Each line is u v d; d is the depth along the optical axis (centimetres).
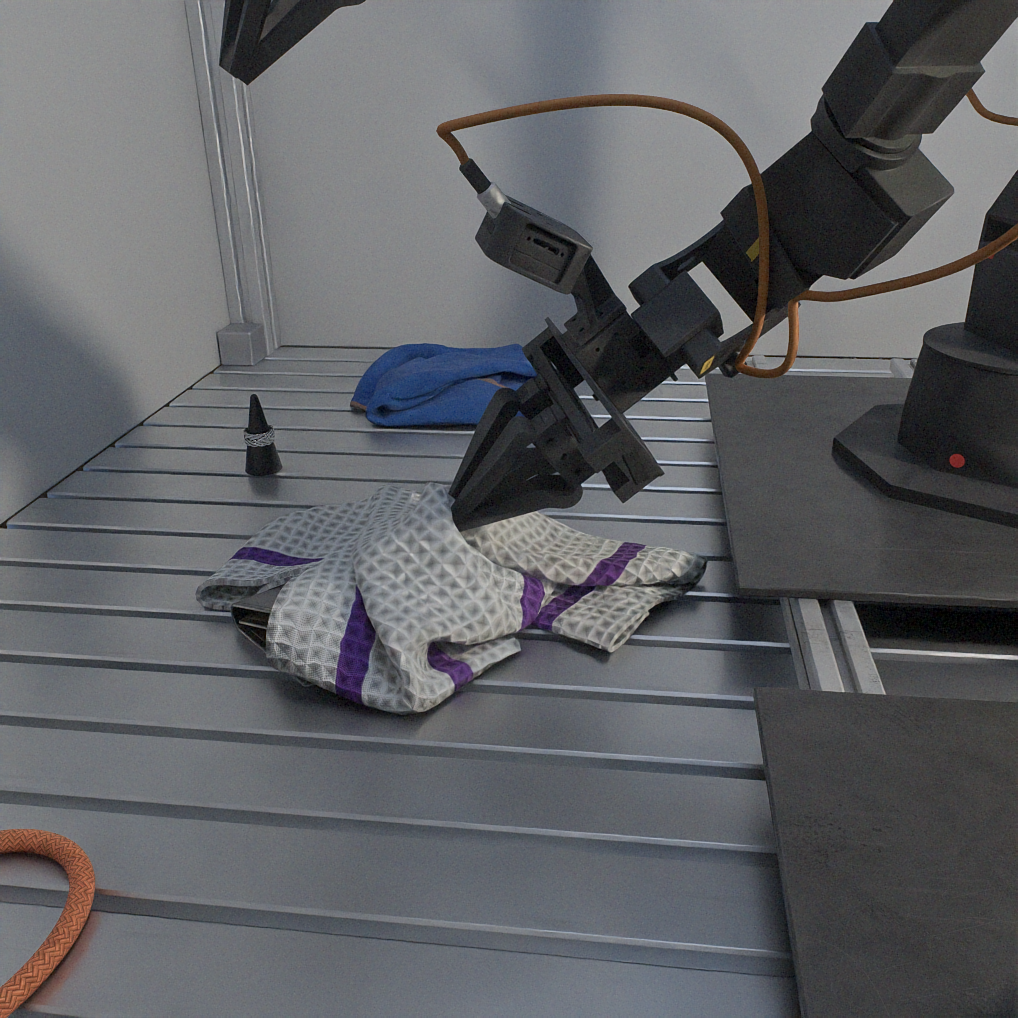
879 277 98.0
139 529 67.5
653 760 44.7
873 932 31.2
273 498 71.6
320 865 39.0
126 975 34.5
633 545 59.9
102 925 36.5
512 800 42.2
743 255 48.0
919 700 42.2
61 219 73.9
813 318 100.5
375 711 48.1
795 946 30.8
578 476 50.7
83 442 78.1
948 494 59.4
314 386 95.7
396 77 95.7
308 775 43.9
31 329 70.8
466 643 49.8
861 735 40.2
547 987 33.8
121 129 81.7
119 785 43.5
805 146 42.0
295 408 90.2
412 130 97.7
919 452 64.6
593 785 43.0
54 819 41.6
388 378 88.9
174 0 89.8
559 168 97.4
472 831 41.0
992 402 59.2
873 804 36.5
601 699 49.8
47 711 48.6
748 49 90.7
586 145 96.2
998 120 59.6
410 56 94.7
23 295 69.7
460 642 49.4
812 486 63.0
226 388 96.0
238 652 53.1
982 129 91.1
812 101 91.9
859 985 29.4
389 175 99.8
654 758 44.7
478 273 103.0
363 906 37.1
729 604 56.9
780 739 40.0
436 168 99.0
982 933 31.1
